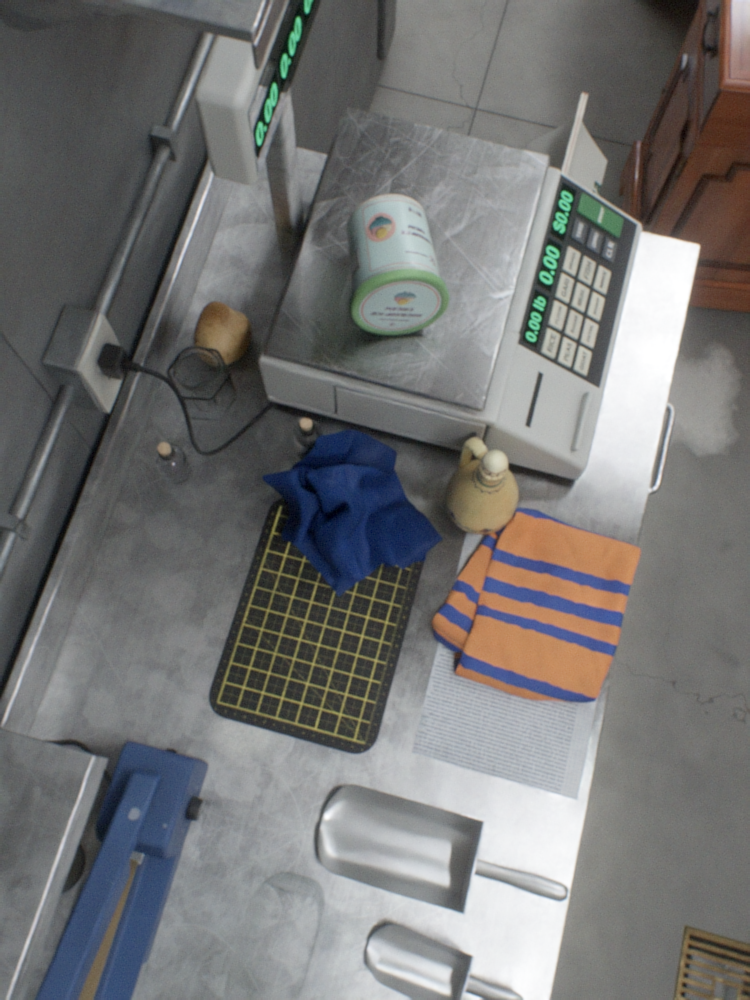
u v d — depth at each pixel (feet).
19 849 2.113
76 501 4.052
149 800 3.374
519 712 3.966
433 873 3.770
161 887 3.608
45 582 3.956
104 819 3.457
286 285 4.023
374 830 3.814
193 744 3.903
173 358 4.399
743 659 7.026
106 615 4.049
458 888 3.754
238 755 3.894
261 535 4.154
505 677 3.938
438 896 3.666
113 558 4.121
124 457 4.133
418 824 3.819
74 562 3.883
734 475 7.438
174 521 4.174
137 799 3.367
